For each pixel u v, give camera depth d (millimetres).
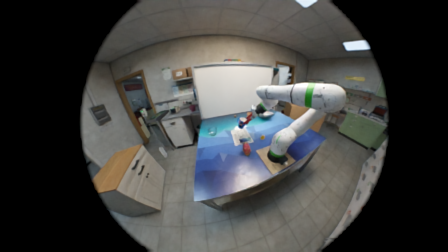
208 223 603
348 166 815
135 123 1600
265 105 642
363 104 1059
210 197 383
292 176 1064
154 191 711
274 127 1055
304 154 592
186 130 1689
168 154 1636
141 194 498
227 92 1381
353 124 1239
